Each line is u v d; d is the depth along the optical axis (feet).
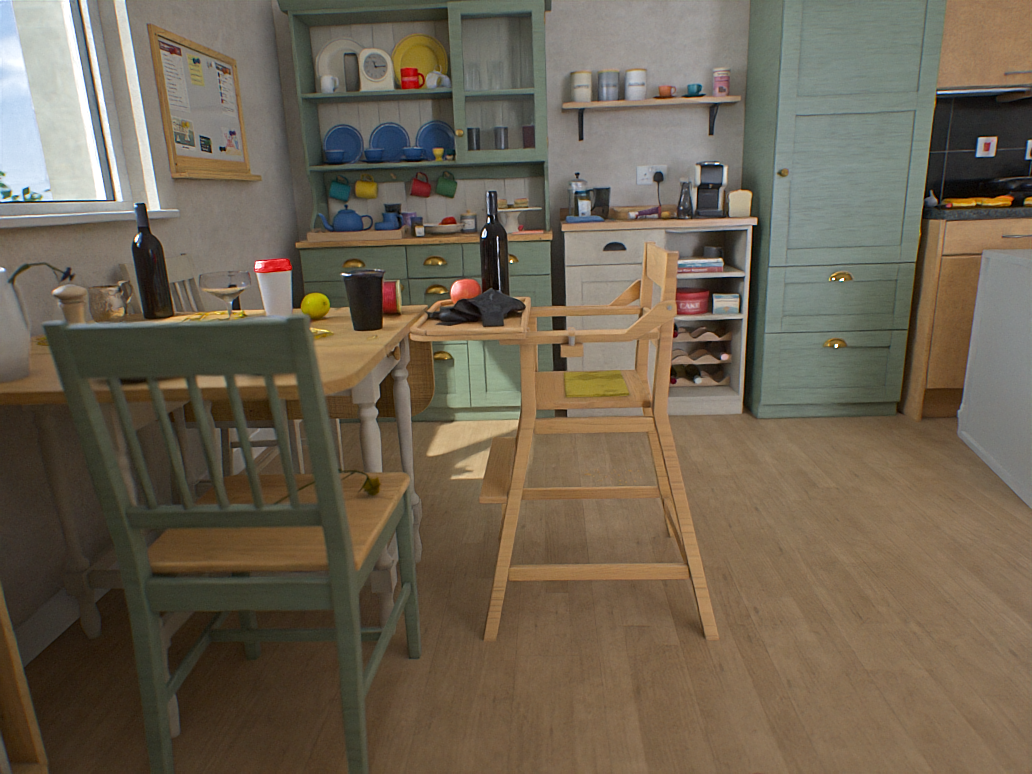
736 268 10.554
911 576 6.145
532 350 5.108
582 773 4.191
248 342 3.212
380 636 4.486
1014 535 6.781
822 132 9.270
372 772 4.254
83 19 6.802
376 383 5.049
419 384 6.532
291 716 4.742
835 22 8.913
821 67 9.059
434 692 4.922
